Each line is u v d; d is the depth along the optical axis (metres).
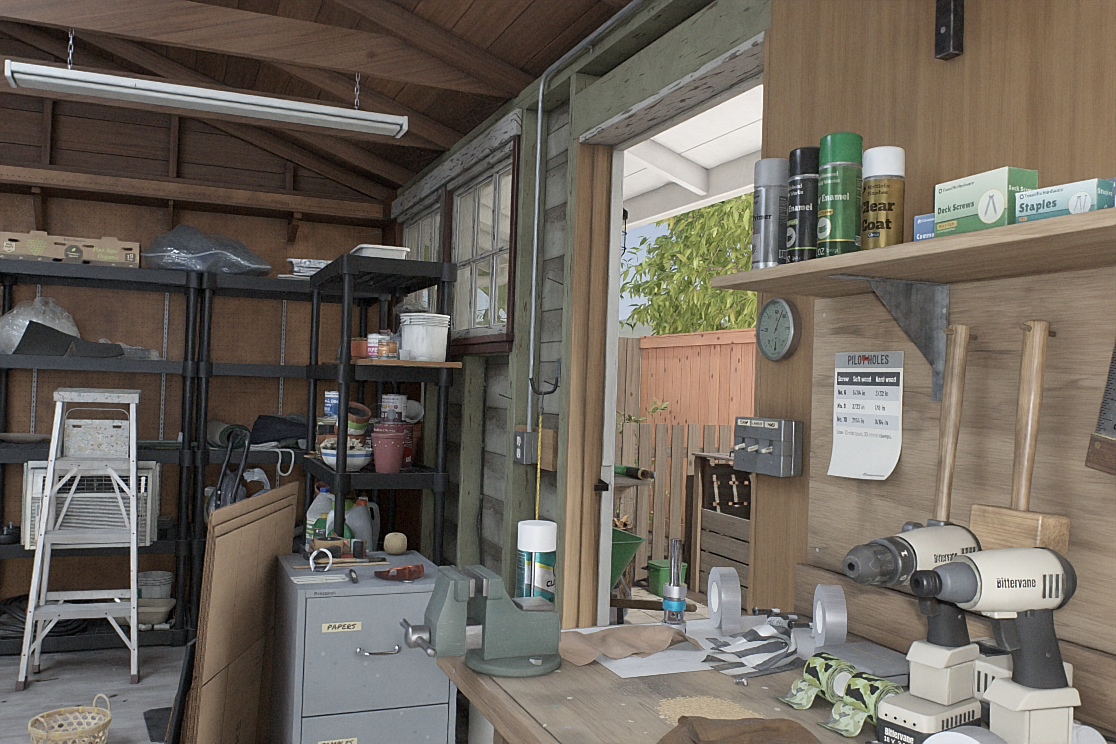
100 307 4.876
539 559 1.444
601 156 2.844
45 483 3.933
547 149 3.324
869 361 1.600
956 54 1.452
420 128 4.123
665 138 3.514
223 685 2.693
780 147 1.882
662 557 6.222
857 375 1.627
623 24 2.586
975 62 1.426
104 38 4.436
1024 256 1.141
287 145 5.246
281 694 2.852
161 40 2.947
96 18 2.875
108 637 4.335
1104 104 1.223
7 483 4.709
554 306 3.206
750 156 3.393
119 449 4.142
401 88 3.916
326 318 5.321
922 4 1.533
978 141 1.415
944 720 1.042
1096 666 1.168
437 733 2.749
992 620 0.947
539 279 3.312
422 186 4.518
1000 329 1.350
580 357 2.827
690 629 1.575
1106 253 1.096
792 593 1.790
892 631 1.499
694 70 2.221
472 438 3.834
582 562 2.814
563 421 2.869
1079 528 1.220
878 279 1.389
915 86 1.541
